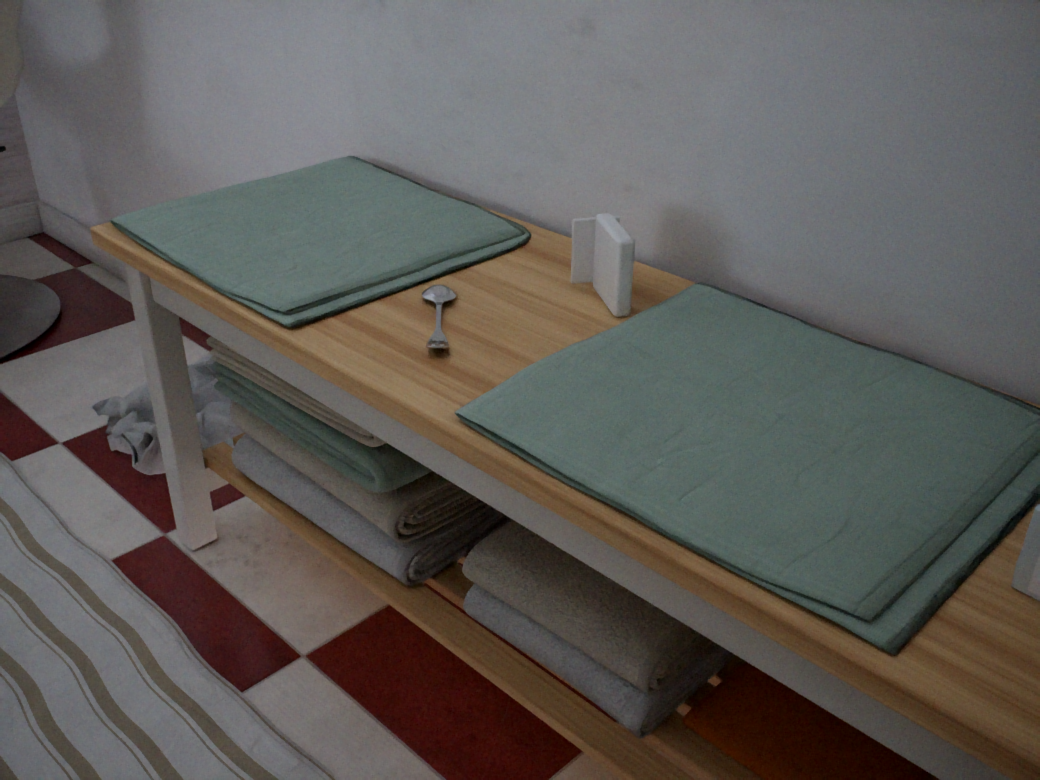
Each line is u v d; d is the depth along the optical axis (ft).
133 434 5.196
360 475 3.623
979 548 2.303
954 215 2.917
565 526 2.690
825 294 3.306
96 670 3.991
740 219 3.436
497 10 3.884
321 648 4.147
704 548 2.271
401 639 4.194
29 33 7.022
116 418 5.525
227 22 5.229
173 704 3.832
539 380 2.886
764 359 3.035
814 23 3.012
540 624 3.437
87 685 3.926
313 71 4.853
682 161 3.522
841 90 3.025
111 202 7.040
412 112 4.445
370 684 3.980
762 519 2.350
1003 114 2.728
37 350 6.364
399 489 3.664
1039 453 2.628
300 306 3.321
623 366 2.979
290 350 3.208
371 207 4.156
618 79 3.593
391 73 4.453
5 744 3.689
